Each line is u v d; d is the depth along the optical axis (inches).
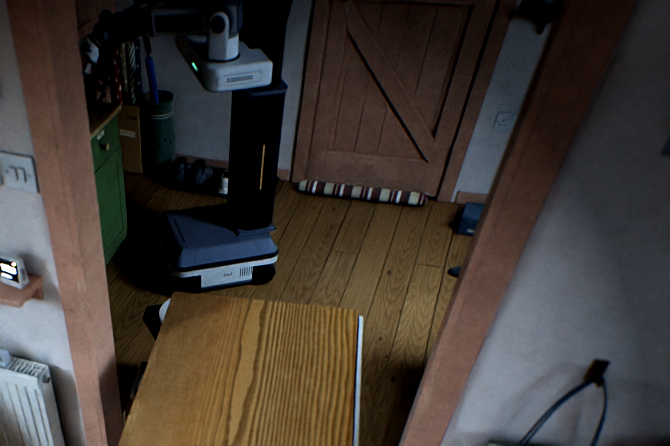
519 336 58.33
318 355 79.59
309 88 155.25
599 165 47.77
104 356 81.69
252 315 85.25
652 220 49.02
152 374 77.99
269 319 84.60
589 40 43.05
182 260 133.94
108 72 124.64
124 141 172.49
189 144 175.35
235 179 132.50
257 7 109.96
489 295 56.11
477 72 142.27
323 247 151.17
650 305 53.01
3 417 88.86
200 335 82.75
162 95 167.45
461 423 66.87
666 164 46.54
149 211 164.31
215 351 80.58
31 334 81.25
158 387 76.43
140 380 81.47
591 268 52.54
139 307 138.35
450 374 62.69
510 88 142.82
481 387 63.17
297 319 84.44
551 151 47.61
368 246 150.73
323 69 152.39
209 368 78.48
